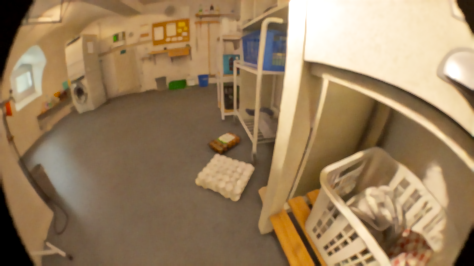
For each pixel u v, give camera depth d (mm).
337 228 259
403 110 88
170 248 478
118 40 2072
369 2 73
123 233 470
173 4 2187
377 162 418
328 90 390
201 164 996
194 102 2150
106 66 2319
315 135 471
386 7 58
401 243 161
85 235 347
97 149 1021
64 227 288
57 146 917
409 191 264
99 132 1307
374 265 129
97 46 1960
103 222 474
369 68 107
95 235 384
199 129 1428
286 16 621
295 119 274
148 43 2478
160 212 637
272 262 458
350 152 627
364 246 170
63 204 410
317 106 942
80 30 1417
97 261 267
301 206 499
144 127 1442
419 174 285
